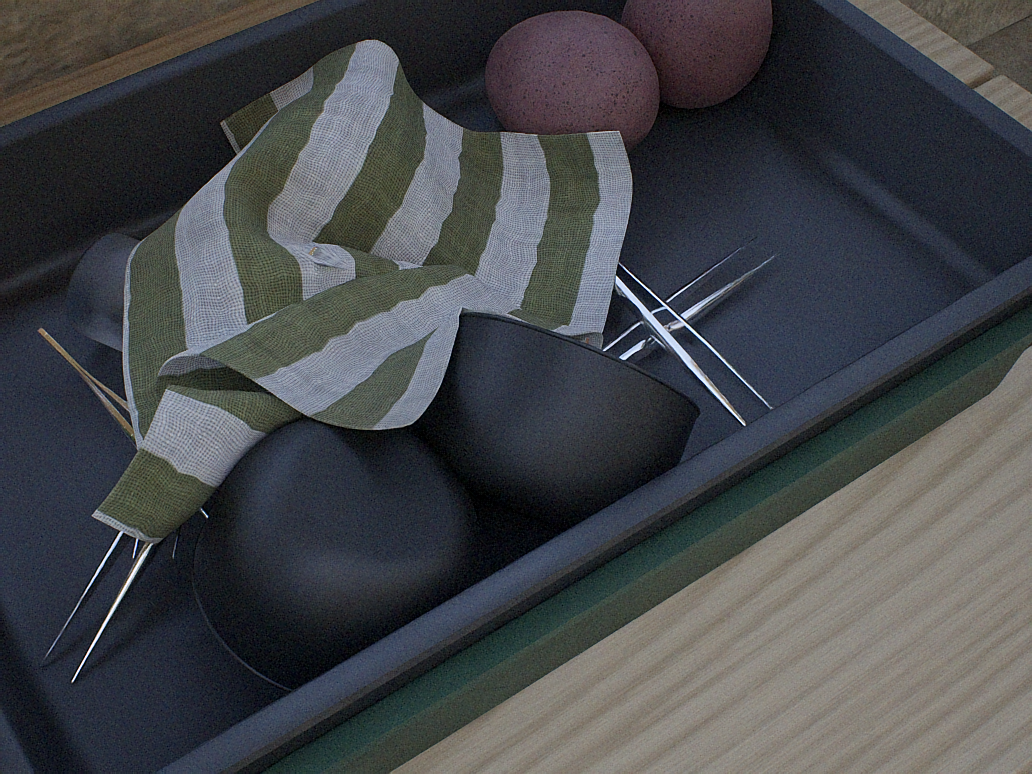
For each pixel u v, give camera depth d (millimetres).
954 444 527
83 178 525
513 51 543
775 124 589
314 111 499
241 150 498
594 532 395
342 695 363
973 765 446
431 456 418
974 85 671
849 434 454
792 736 452
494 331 414
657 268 537
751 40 547
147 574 451
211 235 464
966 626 478
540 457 402
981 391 525
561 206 544
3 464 478
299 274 466
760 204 559
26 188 514
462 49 595
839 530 503
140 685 426
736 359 508
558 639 439
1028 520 505
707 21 536
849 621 479
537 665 446
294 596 379
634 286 519
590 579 420
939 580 490
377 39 567
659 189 565
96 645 429
